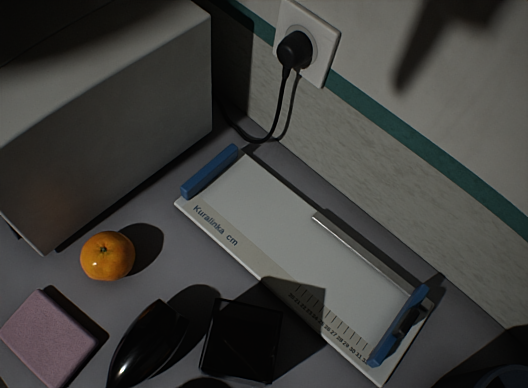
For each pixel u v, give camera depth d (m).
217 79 0.671
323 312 0.519
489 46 0.328
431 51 0.373
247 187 0.593
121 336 0.491
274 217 0.575
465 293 0.568
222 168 0.593
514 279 0.480
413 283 0.565
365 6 0.392
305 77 0.504
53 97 0.371
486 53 0.335
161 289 0.523
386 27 0.391
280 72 0.546
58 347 0.461
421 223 0.540
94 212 0.532
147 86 0.446
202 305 0.519
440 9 0.339
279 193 0.595
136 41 0.415
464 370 0.516
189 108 0.540
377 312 0.527
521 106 0.341
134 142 0.496
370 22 0.400
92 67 0.393
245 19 0.528
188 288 0.527
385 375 0.491
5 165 0.361
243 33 0.549
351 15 0.410
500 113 0.362
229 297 0.527
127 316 0.503
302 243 0.561
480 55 0.340
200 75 0.509
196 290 0.527
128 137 0.480
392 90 0.435
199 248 0.554
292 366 0.497
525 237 0.428
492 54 0.331
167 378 0.475
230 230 0.558
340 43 0.444
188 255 0.548
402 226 0.573
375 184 0.555
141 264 0.535
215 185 0.589
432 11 0.346
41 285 0.507
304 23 0.450
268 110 0.623
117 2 0.442
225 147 0.638
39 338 0.463
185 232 0.563
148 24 0.429
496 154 0.393
